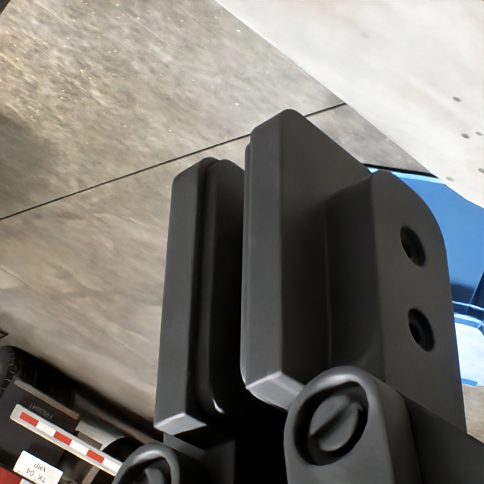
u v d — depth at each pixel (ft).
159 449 0.380
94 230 12.664
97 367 22.164
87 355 21.347
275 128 0.413
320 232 0.400
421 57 1.200
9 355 24.858
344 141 7.559
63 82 8.922
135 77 8.179
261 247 0.382
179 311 0.399
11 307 20.443
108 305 16.100
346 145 7.602
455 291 6.817
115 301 15.624
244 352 0.367
